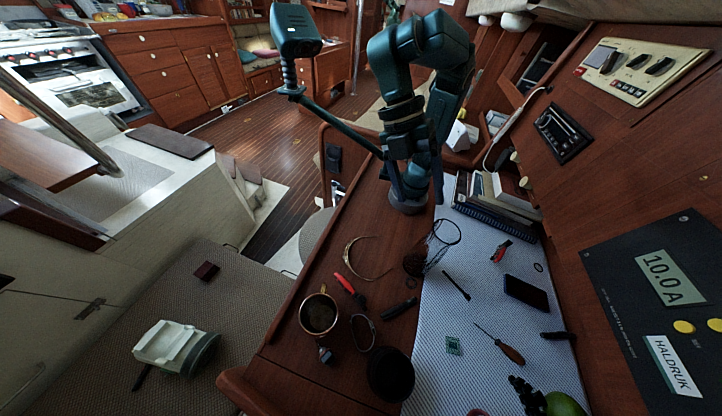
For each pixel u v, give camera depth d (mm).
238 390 293
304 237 745
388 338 413
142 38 1323
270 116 2328
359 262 520
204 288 716
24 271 413
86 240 499
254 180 1379
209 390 539
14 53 902
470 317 461
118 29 1196
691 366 156
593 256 271
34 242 416
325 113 464
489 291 512
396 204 641
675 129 222
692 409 147
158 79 1511
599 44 363
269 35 2881
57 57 1032
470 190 738
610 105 315
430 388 362
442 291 496
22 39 988
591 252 276
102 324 603
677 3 212
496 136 656
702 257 170
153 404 498
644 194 235
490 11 828
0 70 286
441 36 175
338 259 517
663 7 232
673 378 162
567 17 463
